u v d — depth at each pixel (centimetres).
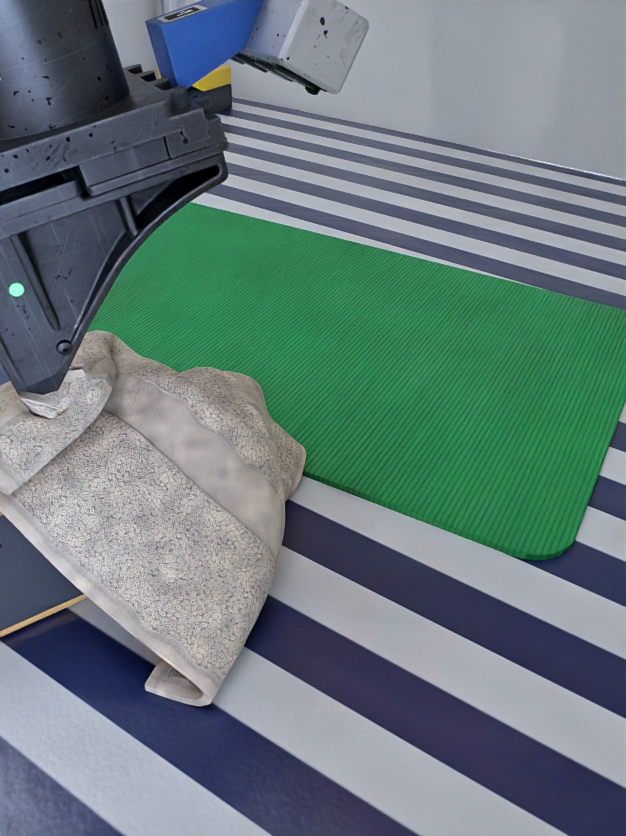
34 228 26.0
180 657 29.1
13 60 21.8
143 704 30.1
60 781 27.5
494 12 81.1
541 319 55.6
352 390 47.5
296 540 37.6
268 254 63.2
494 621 33.9
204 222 68.3
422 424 44.9
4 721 29.3
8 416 29.0
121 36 98.7
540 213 73.6
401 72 90.3
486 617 34.1
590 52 77.9
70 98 22.9
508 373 49.6
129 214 26.2
